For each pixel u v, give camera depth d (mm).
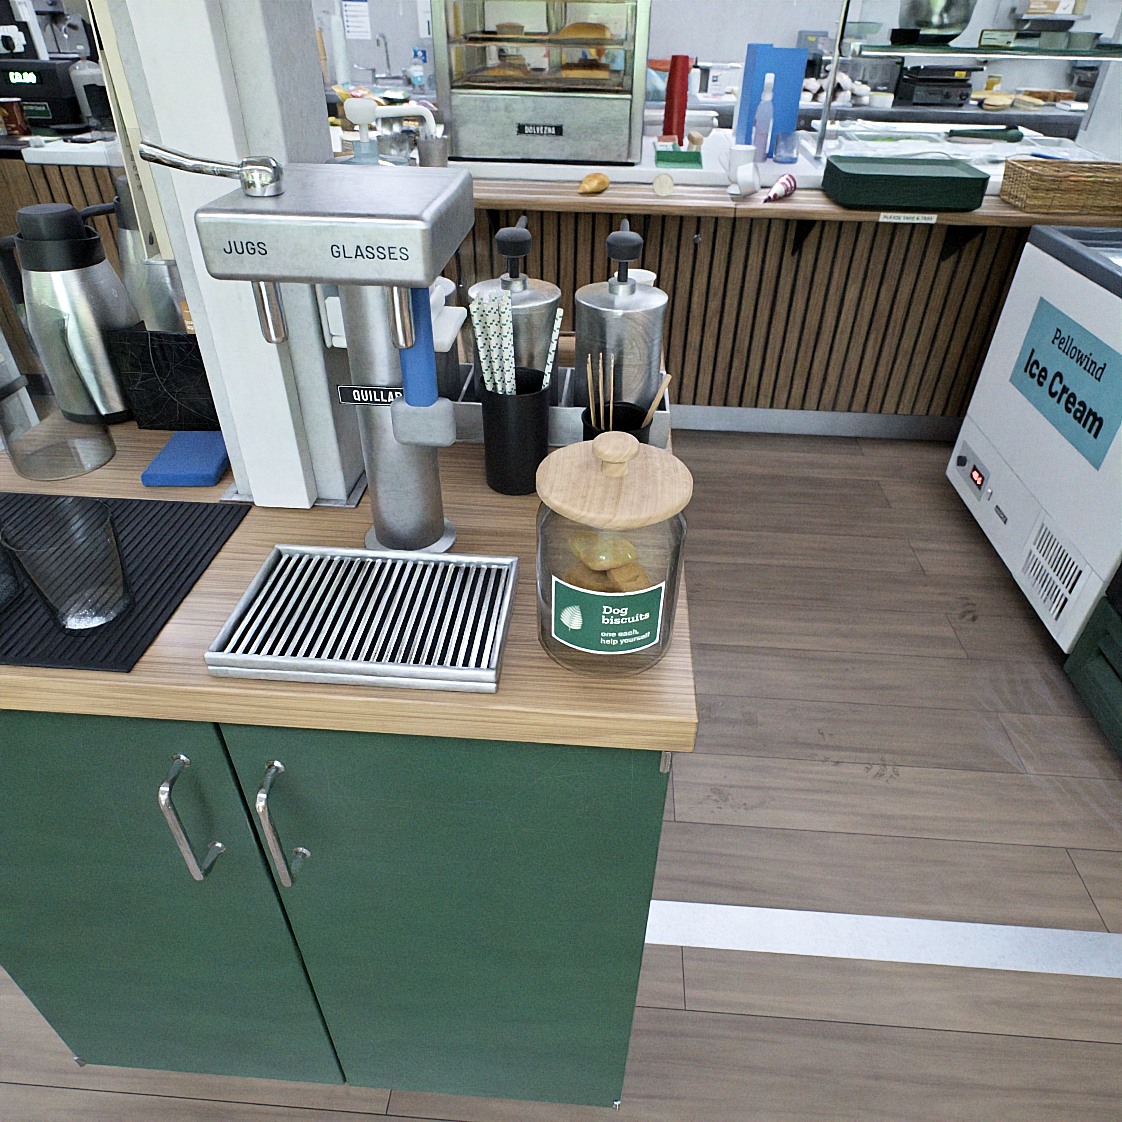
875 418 2910
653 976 1315
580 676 626
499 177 2518
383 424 666
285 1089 1170
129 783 705
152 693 614
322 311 721
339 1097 1163
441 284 908
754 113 2612
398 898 790
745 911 1410
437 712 605
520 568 742
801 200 2327
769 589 2185
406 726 617
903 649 1992
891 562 2301
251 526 792
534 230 2590
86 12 4376
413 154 2627
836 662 1948
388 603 676
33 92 2967
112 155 2556
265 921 834
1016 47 4422
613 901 767
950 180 2163
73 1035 1044
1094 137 3000
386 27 4579
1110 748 1738
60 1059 1197
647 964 1331
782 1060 1214
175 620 672
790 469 2746
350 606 665
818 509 2533
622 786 662
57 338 899
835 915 1406
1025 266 2149
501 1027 945
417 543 742
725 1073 1198
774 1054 1221
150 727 657
